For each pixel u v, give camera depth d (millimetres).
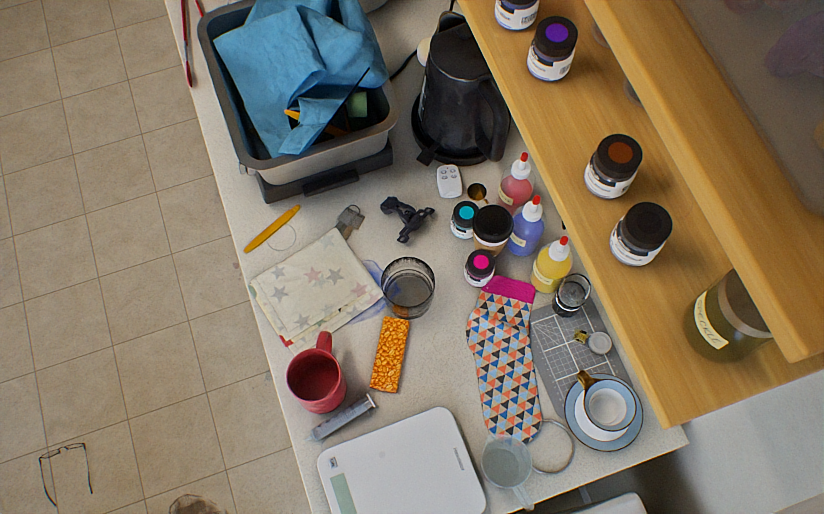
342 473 1061
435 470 1062
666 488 1310
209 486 1939
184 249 2197
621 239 693
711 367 681
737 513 1061
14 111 2386
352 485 1055
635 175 721
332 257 1206
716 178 395
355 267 1198
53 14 2534
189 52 1369
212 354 2074
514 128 1303
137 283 2157
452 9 1309
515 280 1191
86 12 2537
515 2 785
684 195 748
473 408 1116
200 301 2135
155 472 1953
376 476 1059
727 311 604
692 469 1168
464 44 1098
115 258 2187
